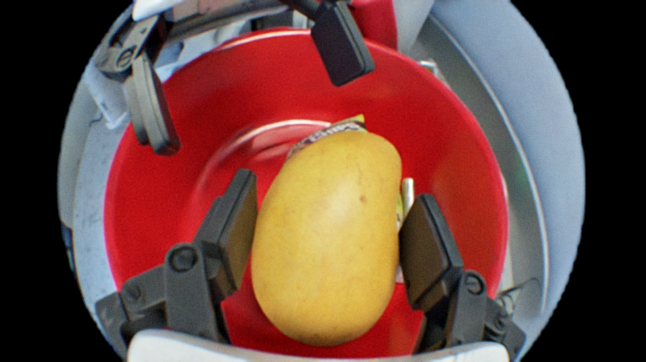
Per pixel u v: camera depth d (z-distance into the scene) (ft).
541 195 0.799
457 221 0.748
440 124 0.802
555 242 0.649
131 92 0.200
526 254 0.831
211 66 0.720
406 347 0.513
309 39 0.793
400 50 1.268
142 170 0.608
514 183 0.951
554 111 0.591
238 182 0.264
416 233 0.289
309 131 1.123
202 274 0.170
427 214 0.271
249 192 0.270
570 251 0.467
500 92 1.013
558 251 0.605
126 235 0.478
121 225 0.468
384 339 0.618
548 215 0.736
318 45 0.366
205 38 1.431
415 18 1.006
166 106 0.265
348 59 0.324
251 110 1.018
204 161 0.961
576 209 0.464
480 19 0.915
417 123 0.897
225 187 0.969
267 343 0.666
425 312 0.230
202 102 0.797
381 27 0.747
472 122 0.679
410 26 1.067
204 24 0.314
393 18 0.713
